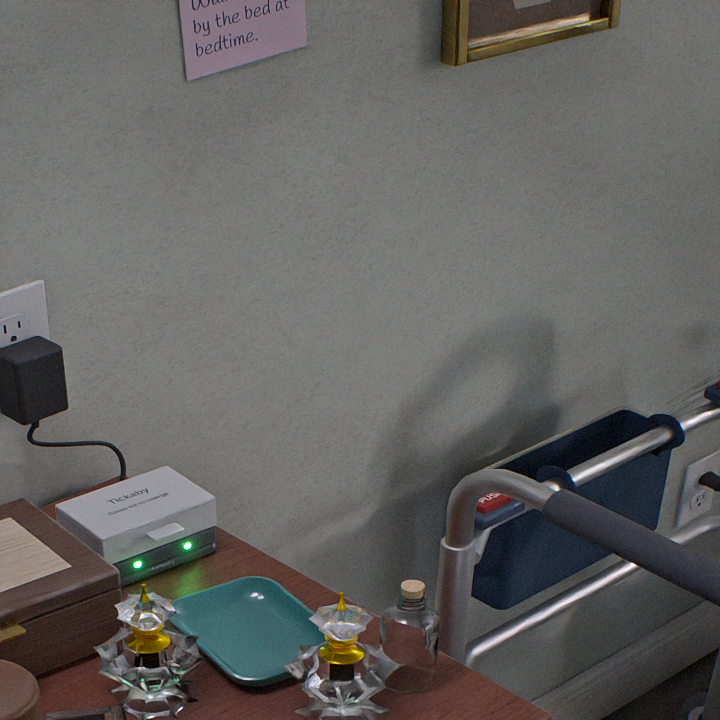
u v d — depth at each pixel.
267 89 1.309
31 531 1.240
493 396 1.764
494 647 1.777
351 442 1.657
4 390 1.304
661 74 1.616
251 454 1.572
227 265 1.404
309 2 1.278
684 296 1.889
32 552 1.217
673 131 1.686
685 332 1.936
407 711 1.189
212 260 1.389
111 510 1.292
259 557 1.342
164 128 1.269
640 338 1.881
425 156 1.474
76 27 1.158
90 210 1.274
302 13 1.278
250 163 1.348
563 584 2.103
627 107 1.613
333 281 1.499
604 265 1.751
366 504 1.735
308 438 1.611
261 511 1.632
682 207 1.779
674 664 2.434
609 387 1.900
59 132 1.209
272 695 1.207
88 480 1.455
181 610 1.272
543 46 1.481
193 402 1.480
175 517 1.292
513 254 1.641
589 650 2.259
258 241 1.409
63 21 1.148
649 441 1.738
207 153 1.312
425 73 1.408
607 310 1.805
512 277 1.662
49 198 1.242
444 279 1.596
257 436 1.562
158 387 1.441
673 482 2.133
